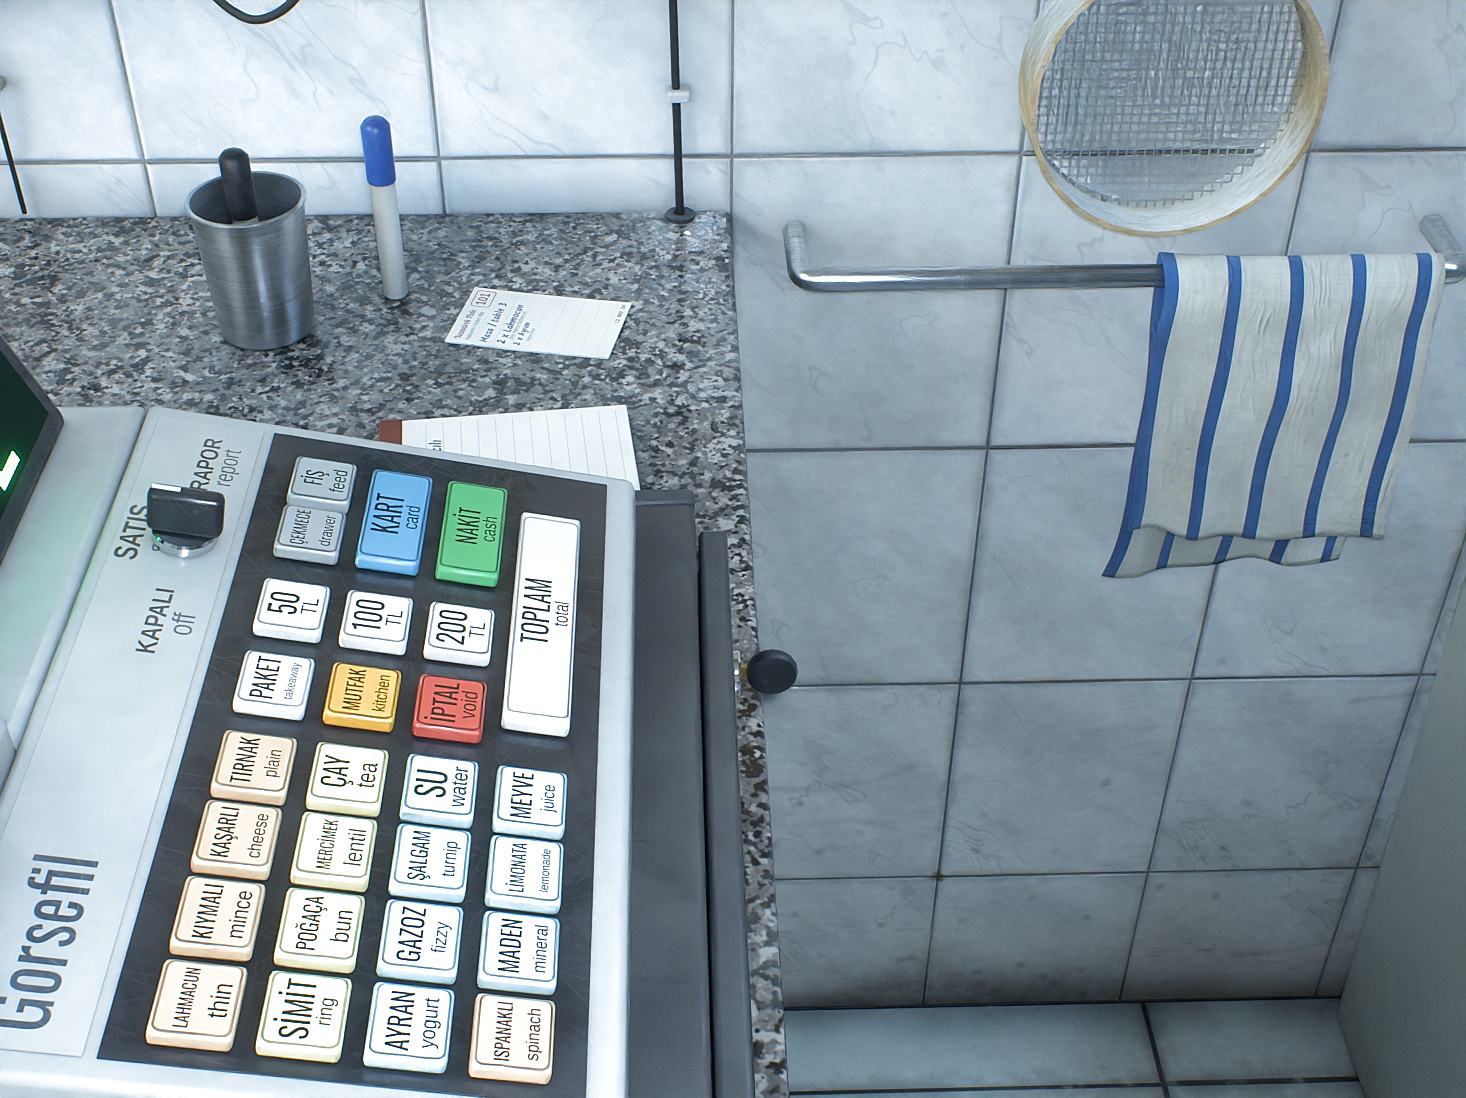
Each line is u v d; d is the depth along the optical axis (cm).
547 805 66.2
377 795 65.7
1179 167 128.9
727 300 123.9
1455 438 149.7
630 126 130.0
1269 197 135.3
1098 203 129.5
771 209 134.5
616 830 67.1
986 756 171.0
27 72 126.1
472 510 78.6
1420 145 133.0
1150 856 180.6
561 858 64.4
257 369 116.9
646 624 80.6
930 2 125.0
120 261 127.6
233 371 116.7
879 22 125.8
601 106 129.0
